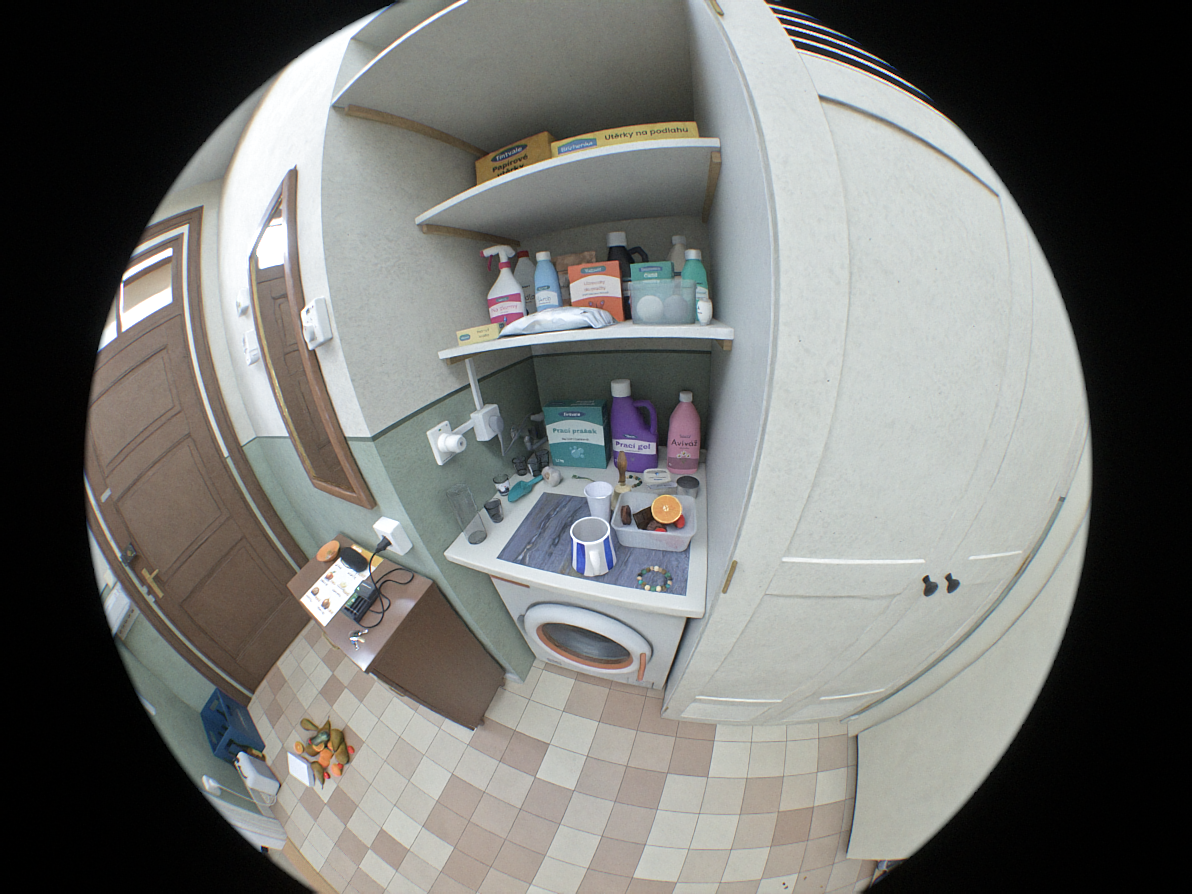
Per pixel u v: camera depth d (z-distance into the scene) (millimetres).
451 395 670
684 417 781
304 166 165
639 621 726
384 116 195
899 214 89
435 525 652
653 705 972
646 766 739
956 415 148
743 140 146
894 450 206
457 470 720
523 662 1107
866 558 281
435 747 791
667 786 649
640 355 908
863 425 212
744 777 602
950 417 154
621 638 727
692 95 273
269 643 918
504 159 466
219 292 494
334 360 395
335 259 302
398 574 710
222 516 764
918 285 117
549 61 175
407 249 442
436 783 639
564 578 589
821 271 158
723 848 349
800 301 180
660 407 982
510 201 453
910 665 362
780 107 76
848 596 323
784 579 338
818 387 211
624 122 430
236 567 817
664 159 306
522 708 999
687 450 827
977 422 131
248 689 619
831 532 284
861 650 372
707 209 501
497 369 837
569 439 930
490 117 345
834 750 540
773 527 303
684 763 723
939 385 149
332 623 539
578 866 367
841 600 331
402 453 546
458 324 649
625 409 817
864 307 159
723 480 503
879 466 222
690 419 780
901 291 131
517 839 466
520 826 521
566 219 637
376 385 462
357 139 194
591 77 237
